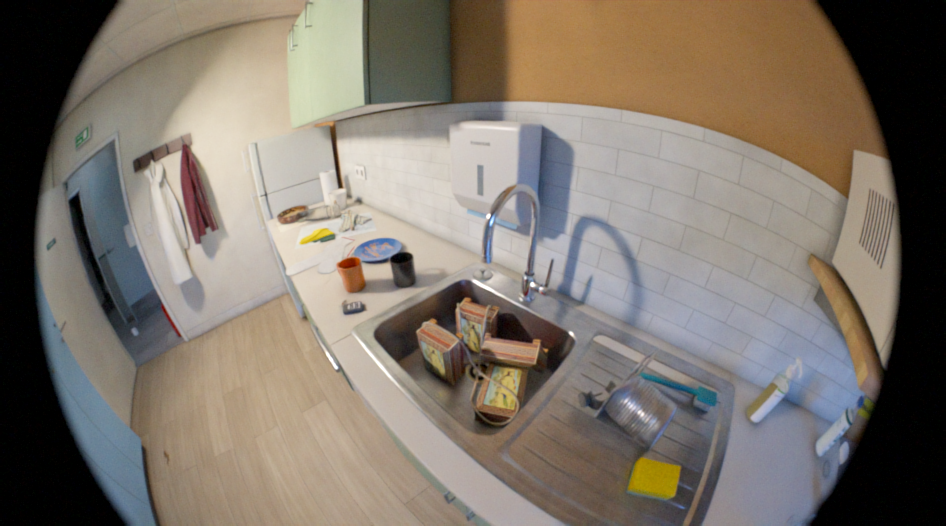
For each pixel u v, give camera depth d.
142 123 0.745
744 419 0.320
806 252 0.244
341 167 1.759
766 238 0.331
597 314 0.725
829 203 0.163
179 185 1.240
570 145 0.627
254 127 1.593
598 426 0.434
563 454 0.394
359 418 1.288
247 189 1.743
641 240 0.581
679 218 0.490
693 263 0.493
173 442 0.703
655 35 0.353
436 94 0.798
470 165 0.752
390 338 0.754
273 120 1.692
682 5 0.261
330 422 1.237
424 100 0.777
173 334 1.556
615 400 0.409
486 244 0.562
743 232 0.376
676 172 0.460
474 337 0.794
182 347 1.458
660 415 0.340
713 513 0.174
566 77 0.558
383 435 1.210
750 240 0.366
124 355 0.859
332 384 1.476
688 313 0.532
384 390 0.528
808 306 0.248
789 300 0.297
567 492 0.325
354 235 1.227
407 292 0.841
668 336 0.591
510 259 0.932
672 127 0.427
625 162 0.542
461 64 0.757
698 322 0.514
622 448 0.380
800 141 0.195
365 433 1.209
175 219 1.272
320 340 0.906
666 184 0.488
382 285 0.874
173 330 1.601
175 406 0.950
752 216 0.349
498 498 0.328
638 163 0.520
